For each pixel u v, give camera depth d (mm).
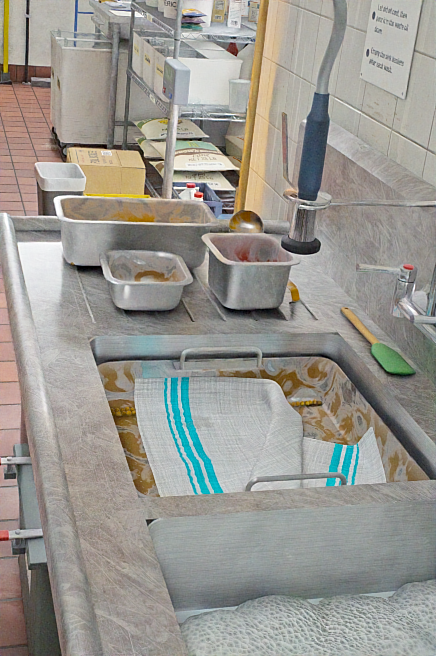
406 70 1757
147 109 6071
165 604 1030
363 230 1849
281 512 1216
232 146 5817
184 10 4595
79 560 1040
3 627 2217
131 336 1646
